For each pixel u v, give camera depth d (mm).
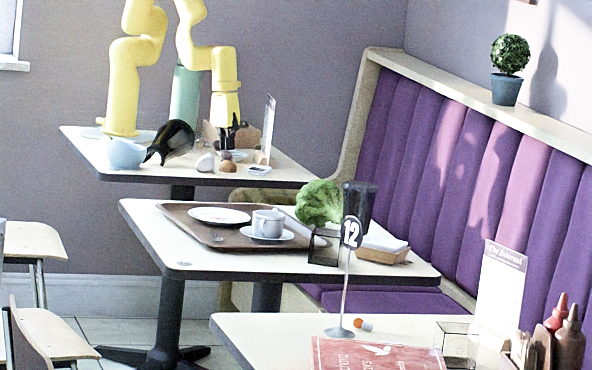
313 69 5840
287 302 5186
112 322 5668
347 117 5929
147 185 5701
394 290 4914
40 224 5107
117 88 5104
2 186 5511
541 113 4853
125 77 5096
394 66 5544
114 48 5084
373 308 4645
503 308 3405
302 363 3147
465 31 5420
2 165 5496
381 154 5640
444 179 5140
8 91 5450
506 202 4690
